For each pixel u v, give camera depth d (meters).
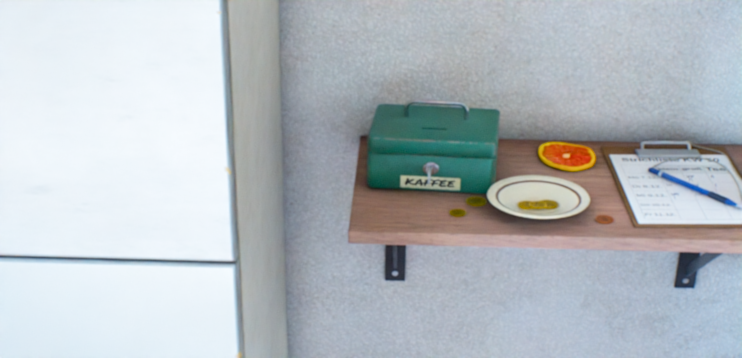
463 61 1.711
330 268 1.889
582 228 1.528
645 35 1.681
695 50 1.689
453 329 1.935
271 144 1.631
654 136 1.756
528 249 1.857
